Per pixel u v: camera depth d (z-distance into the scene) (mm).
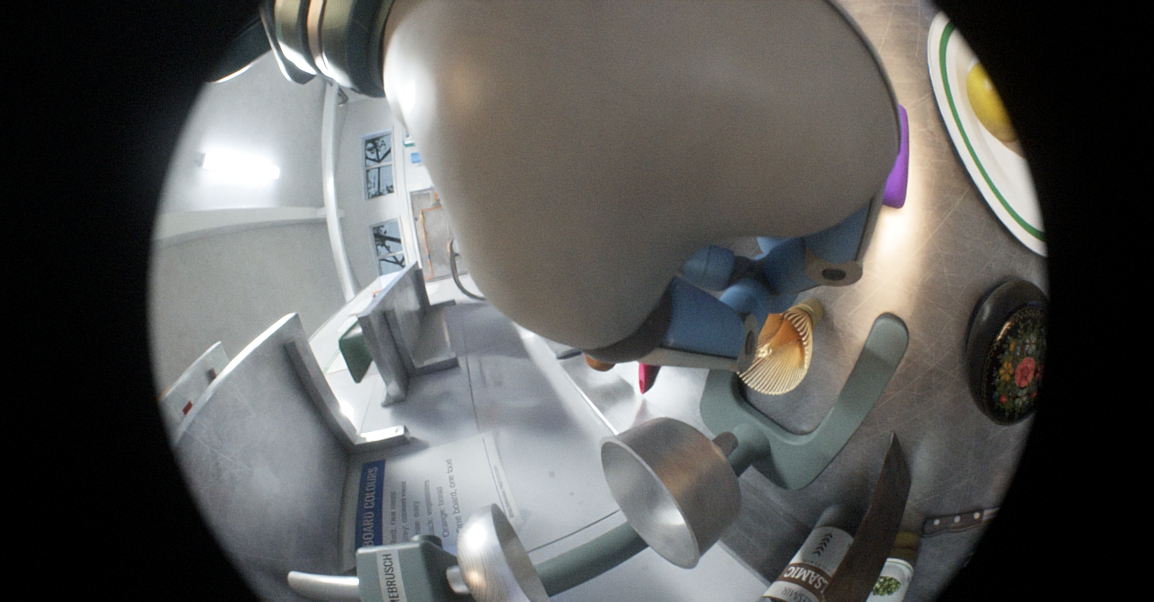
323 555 99
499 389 567
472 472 349
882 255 123
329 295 2260
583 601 169
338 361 638
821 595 67
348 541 160
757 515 231
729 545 203
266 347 172
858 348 153
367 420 423
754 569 162
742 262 105
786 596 85
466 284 1476
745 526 222
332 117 1608
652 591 177
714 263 106
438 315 1024
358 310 1125
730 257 106
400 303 676
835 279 63
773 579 140
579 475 356
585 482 344
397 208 3323
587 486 336
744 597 140
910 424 100
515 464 374
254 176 752
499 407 509
